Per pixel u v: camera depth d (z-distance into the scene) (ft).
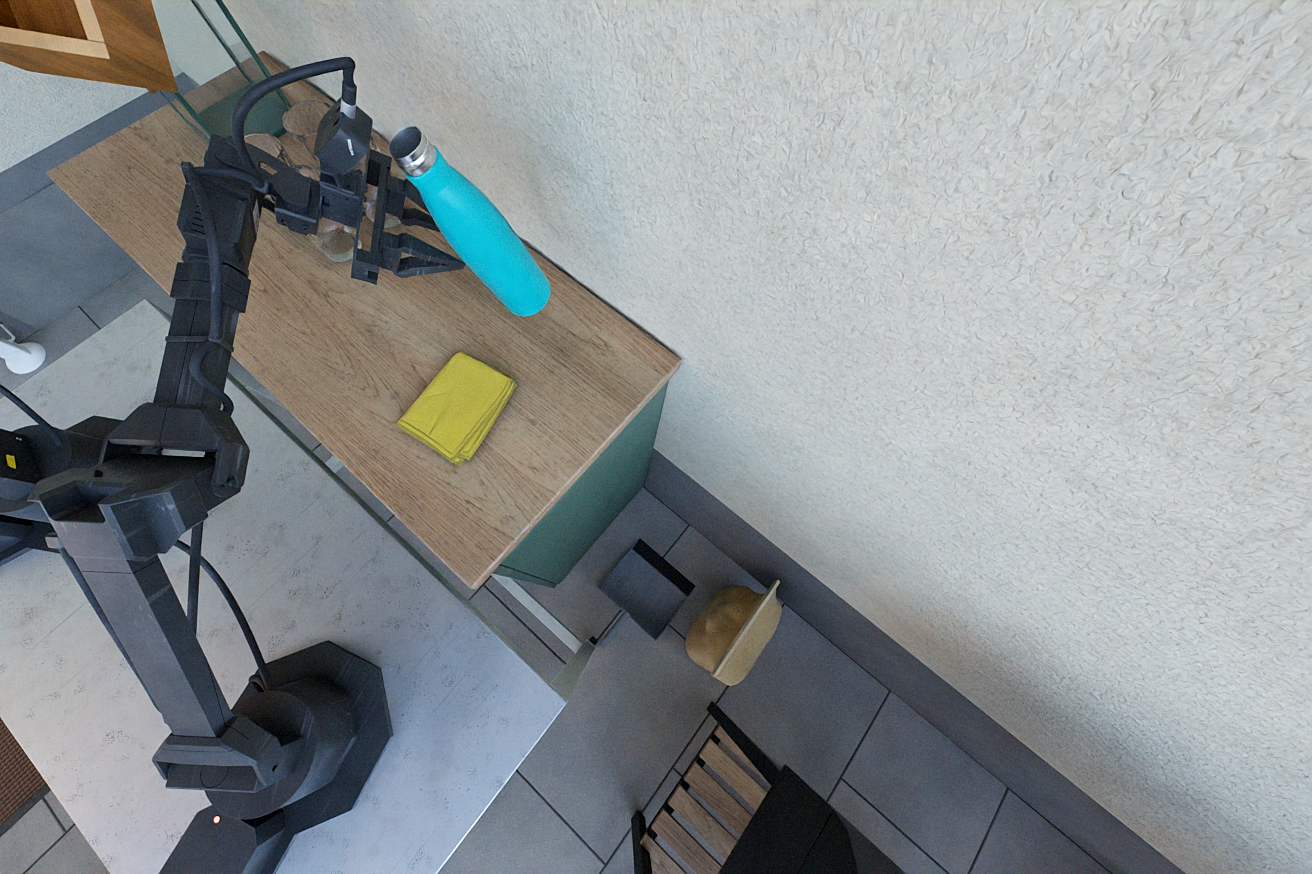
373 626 2.019
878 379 1.588
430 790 1.825
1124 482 1.261
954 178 1.002
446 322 2.401
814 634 4.707
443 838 1.775
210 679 1.339
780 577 4.203
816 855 1.856
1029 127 0.862
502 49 1.624
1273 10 0.616
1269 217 0.749
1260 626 1.308
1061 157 0.863
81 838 4.005
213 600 2.038
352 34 2.218
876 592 2.975
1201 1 0.647
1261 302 0.828
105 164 2.700
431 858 1.754
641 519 5.055
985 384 1.324
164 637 1.199
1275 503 1.051
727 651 3.392
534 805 4.167
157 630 1.188
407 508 2.073
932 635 2.885
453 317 2.412
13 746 4.200
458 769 1.851
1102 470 1.278
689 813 3.642
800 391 1.935
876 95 0.985
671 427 3.245
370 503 5.039
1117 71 0.743
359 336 2.360
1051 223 0.946
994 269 1.083
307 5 2.300
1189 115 0.727
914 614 2.832
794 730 4.416
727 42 1.107
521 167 2.092
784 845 2.056
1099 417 1.175
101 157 2.717
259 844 1.623
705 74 1.201
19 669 1.930
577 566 4.872
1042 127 0.850
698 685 4.524
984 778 4.323
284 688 1.728
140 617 1.170
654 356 2.364
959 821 4.206
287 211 1.433
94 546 1.076
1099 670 1.979
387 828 1.781
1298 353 0.844
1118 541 1.418
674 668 4.569
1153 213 0.836
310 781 1.642
